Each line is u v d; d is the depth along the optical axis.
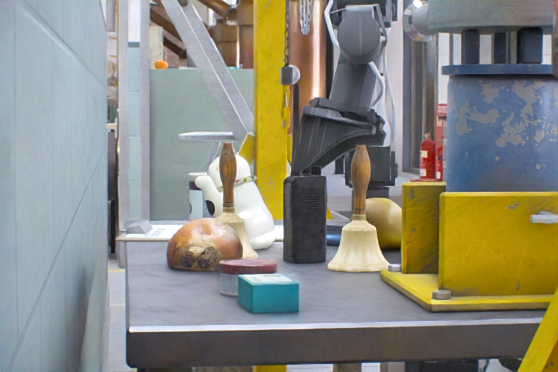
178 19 4.491
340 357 1.255
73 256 1.747
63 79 1.478
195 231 1.659
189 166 6.723
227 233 1.666
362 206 1.668
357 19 1.662
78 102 1.975
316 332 1.250
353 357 1.256
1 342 0.710
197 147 6.722
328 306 1.361
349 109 1.705
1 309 0.713
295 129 1.723
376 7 1.693
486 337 1.272
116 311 5.234
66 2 1.552
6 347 0.740
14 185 0.807
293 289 1.321
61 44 1.429
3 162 0.733
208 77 4.495
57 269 1.323
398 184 13.794
